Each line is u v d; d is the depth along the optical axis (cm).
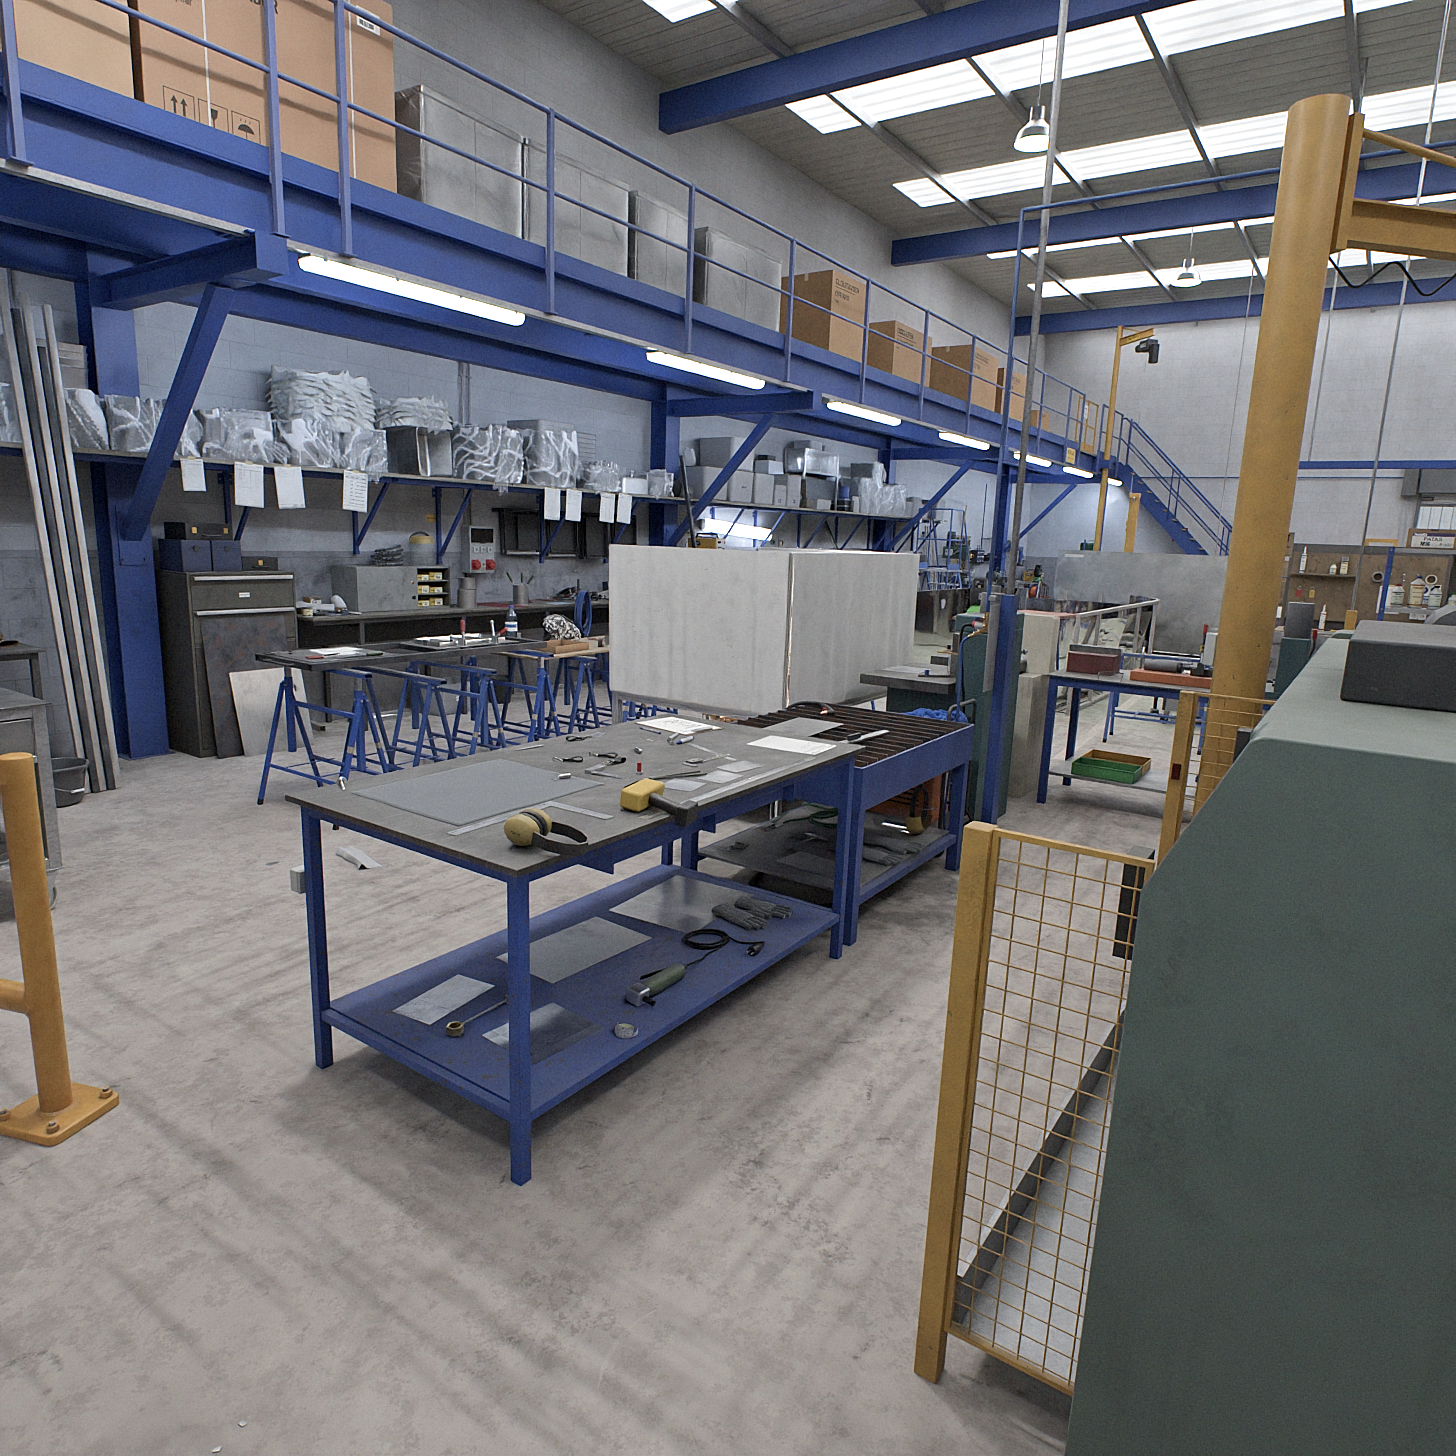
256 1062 302.4
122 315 624.5
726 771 329.9
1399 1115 128.9
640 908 386.4
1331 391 1905.4
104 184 454.9
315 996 295.8
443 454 831.4
